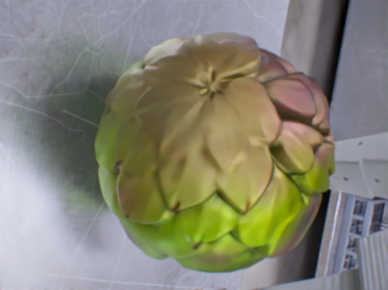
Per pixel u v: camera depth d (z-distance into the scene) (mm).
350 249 1725
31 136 141
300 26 1700
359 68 1582
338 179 165
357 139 162
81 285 164
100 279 169
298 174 118
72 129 150
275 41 213
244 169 109
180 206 111
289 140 112
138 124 115
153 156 112
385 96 1518
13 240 143
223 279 218
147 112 113
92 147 157
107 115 127
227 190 109
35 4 135
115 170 122
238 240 118
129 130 117
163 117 111
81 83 150
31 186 144
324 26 1806
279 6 211
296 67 1727
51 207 150
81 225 159
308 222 127
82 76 150
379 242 113
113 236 169
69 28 144
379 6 1544
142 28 162
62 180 151
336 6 1839
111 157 122
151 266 185
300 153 114
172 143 110
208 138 108
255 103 111
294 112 116
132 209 120
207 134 108
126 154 117
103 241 167
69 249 158
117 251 172
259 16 203
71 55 146
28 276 149
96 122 156
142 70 124
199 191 110
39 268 151
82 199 158
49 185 148
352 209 1644
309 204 122
